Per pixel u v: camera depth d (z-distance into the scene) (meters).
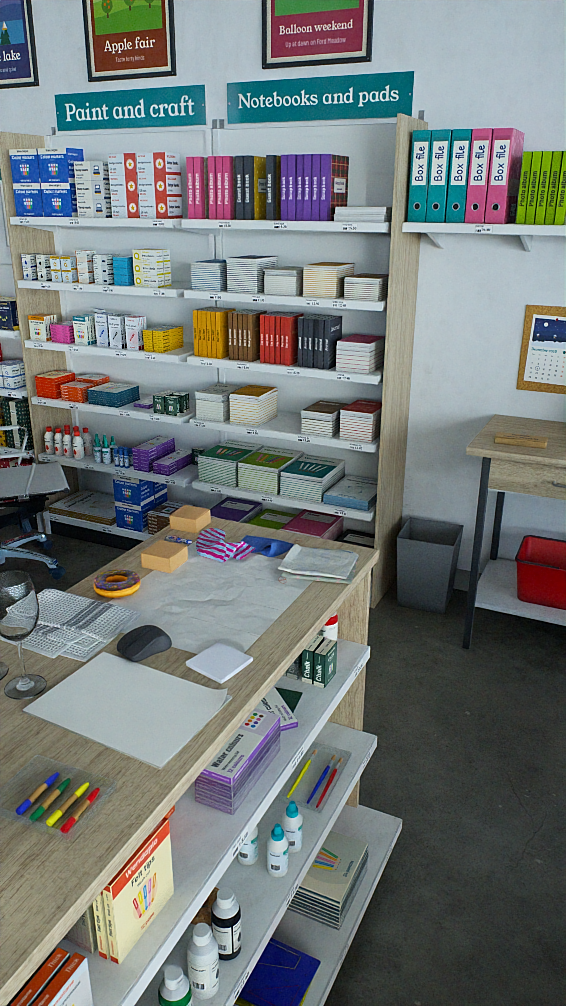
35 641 1.521
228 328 3.426
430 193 2.941
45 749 1.229
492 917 2.030
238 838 1.412
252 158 3.132
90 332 3.794
